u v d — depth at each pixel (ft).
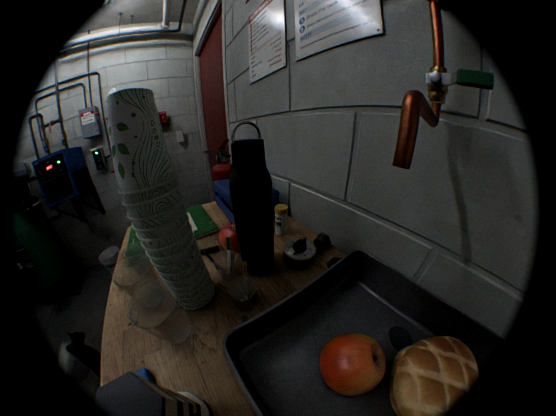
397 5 0.346
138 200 0.467
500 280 0.340
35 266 1.755
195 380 0.463
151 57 3.137
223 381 0.478
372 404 0.329
